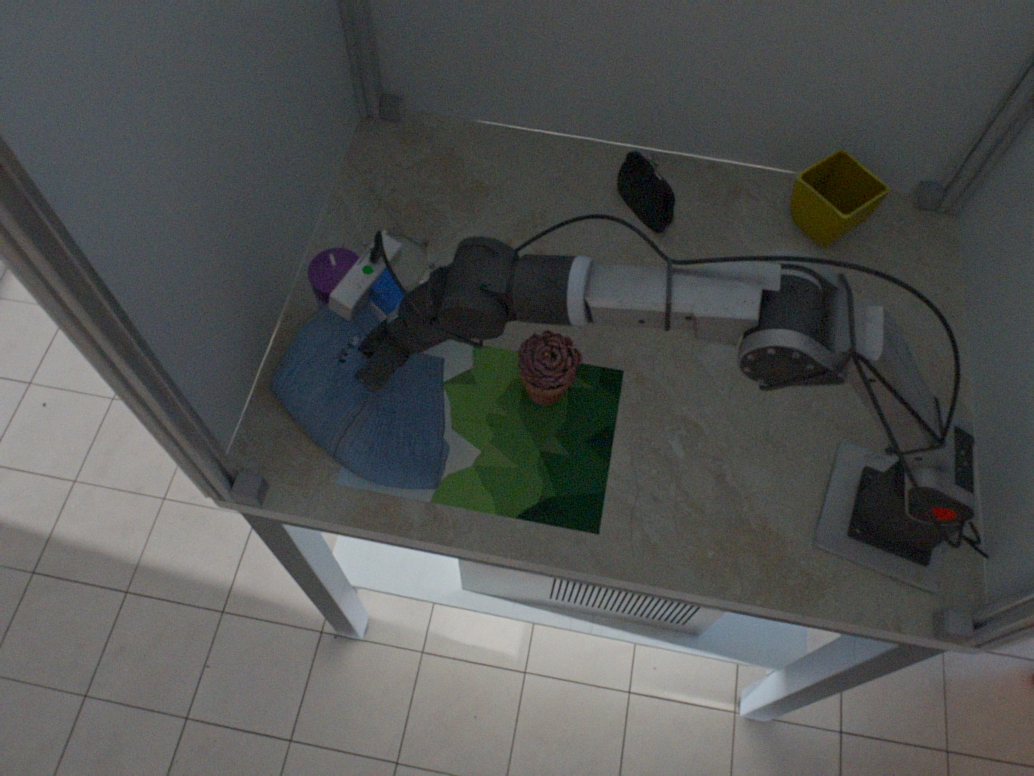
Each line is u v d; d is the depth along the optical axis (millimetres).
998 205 1003
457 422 953
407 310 758
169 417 714
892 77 985
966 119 1016
